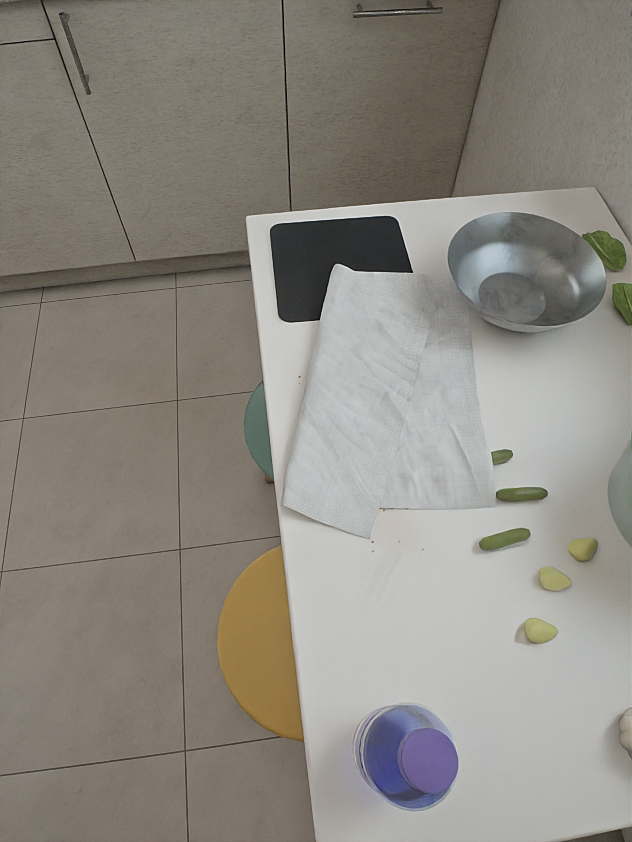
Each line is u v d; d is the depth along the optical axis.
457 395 0.718
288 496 0.632
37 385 1.625
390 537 0.625
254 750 1.155
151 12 1.129
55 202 1.489
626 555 0.614
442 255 0.853
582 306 0.747
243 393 1.612
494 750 0.518
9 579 1.335
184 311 1.770
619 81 0.859
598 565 0.608
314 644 0.567
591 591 0.594
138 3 1.111
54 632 1.273
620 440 0.689
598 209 0.912
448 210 0.907
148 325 1.741
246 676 0.816
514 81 1.193
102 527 1.404
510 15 1.168
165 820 1.089
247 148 1.435
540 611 0.584
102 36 1.155
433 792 0.324
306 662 0.558
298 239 0.864
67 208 1.511
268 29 1.192
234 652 0.833
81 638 1.267
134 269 1.817
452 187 1.635
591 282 0.758
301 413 0.691
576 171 1.011
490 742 0.521
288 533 0.627
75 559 1.362
